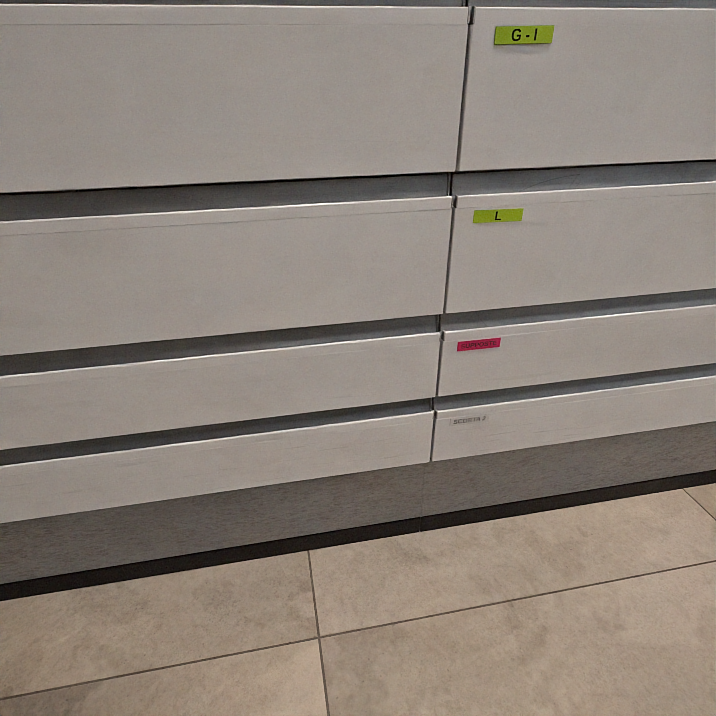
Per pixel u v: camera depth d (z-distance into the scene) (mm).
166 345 476
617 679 524
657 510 726
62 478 514
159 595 618
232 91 365
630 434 678
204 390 492
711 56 417
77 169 372
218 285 439
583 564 648
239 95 367
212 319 455
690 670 531
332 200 433
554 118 419
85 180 377
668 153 455
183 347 480
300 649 557
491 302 502
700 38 408
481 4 379
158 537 611
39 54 333
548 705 504
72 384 462
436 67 382
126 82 350
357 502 646
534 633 569
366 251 449
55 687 526
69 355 463
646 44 403
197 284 435
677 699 507
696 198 485
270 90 369
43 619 592
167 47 344
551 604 600
